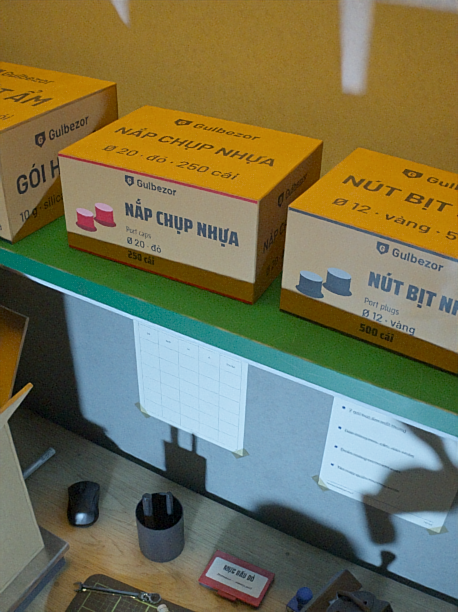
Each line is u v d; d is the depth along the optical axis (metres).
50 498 1.200
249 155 0.636
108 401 1.239
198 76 0.775
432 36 0.614
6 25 0.881
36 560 1.007
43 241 0.715
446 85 0.634
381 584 1.064
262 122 0.766
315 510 1.099
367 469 0.982
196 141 0.662
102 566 1.086
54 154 0.715
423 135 0.675
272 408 1.017
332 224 0.539
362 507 1.034
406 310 0.542
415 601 1.035
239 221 0.580
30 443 1.309
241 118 0.777
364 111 0.695
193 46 0.756
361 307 0.566
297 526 1.149
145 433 1.232
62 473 1.250
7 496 0.898
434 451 0.895
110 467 1.267
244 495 1.178
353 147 0.725
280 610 1.026
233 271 0.614
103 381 1.212
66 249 0.702
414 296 0.531
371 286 0.549
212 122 0.708
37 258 0.687
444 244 0.508
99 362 1.186
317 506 1.090
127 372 1.159
